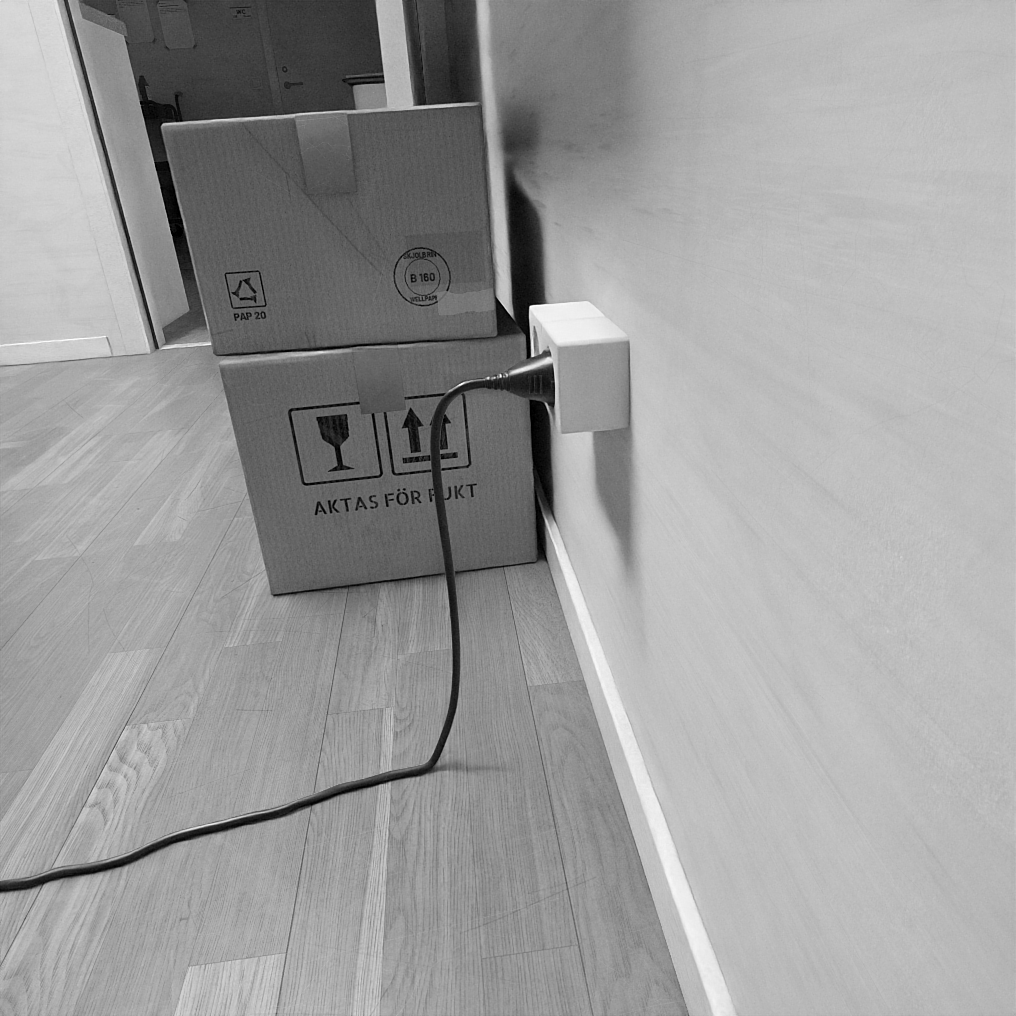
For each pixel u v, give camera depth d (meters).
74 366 2.066
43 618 0.878
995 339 0.157
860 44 0.193
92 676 0.769
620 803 0.579
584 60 0.504
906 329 0.186
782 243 0.247
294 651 0.787
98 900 0.530
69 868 0.548
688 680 0.408
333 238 0.751
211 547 1.017
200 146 0.711
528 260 0.903
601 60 0.459
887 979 0.228
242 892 0.528
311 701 0.712
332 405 0.808
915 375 0.185
